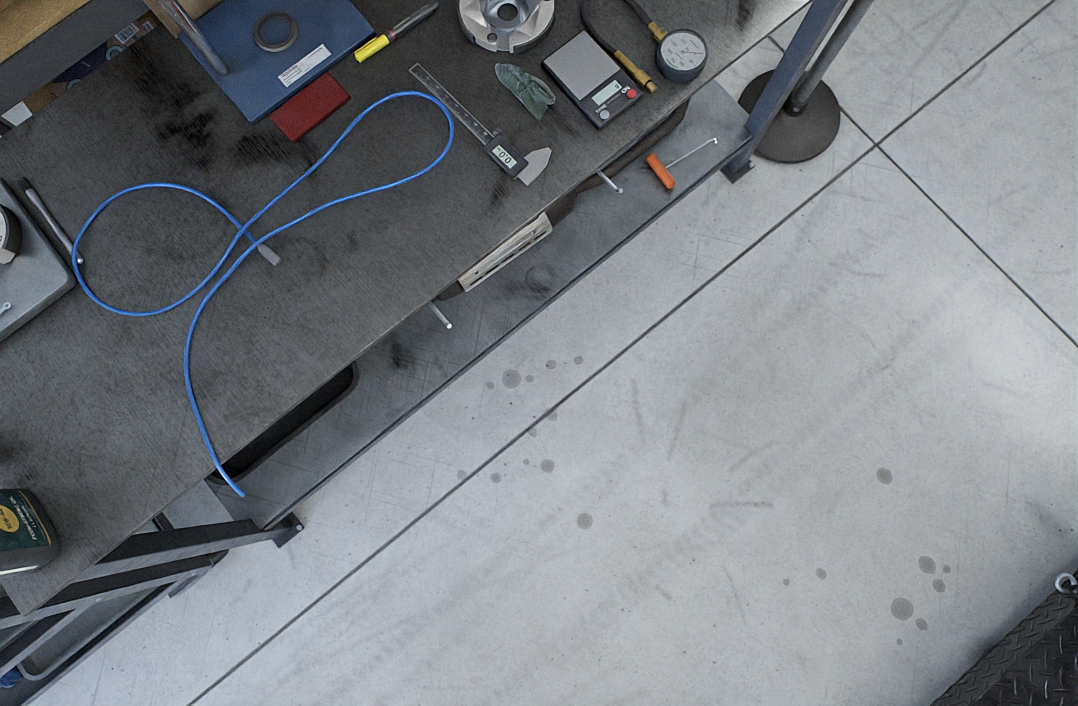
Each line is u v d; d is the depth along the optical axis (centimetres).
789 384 175.1
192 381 92.2
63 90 136.6
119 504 89.8
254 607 169.6
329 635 168.1
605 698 164.3
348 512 172.7
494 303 159.8
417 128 97.2
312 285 93.9
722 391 175.2
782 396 174.7
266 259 94.7
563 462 173.4
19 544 82.3
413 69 98.2
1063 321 176.0
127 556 104.3
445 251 94.2
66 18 97.1
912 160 183.8
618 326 178.6
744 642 165.5
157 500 89.8
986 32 189.1
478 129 96.5
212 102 98.6
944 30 189.5
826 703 162.9
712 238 181.7
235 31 99.0
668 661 165.3
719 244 181.4
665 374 176.3
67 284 93.0
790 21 191.1
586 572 169.0
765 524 169.8
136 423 91.5
